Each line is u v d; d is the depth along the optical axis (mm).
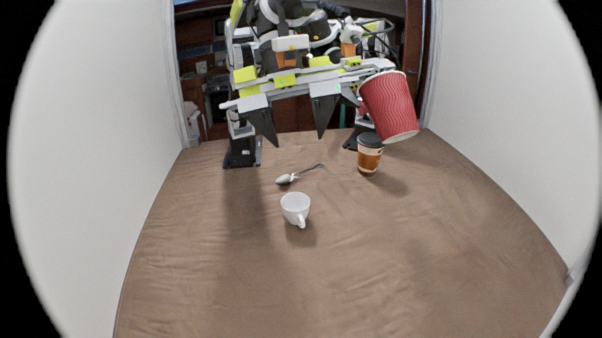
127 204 389
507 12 345
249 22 268
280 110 2113
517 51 377
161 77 597
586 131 172
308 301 324
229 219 489
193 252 399
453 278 326
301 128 2544
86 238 223
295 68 274
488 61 523
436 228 448
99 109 293
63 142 188
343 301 321
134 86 432
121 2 273
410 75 1439
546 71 285
